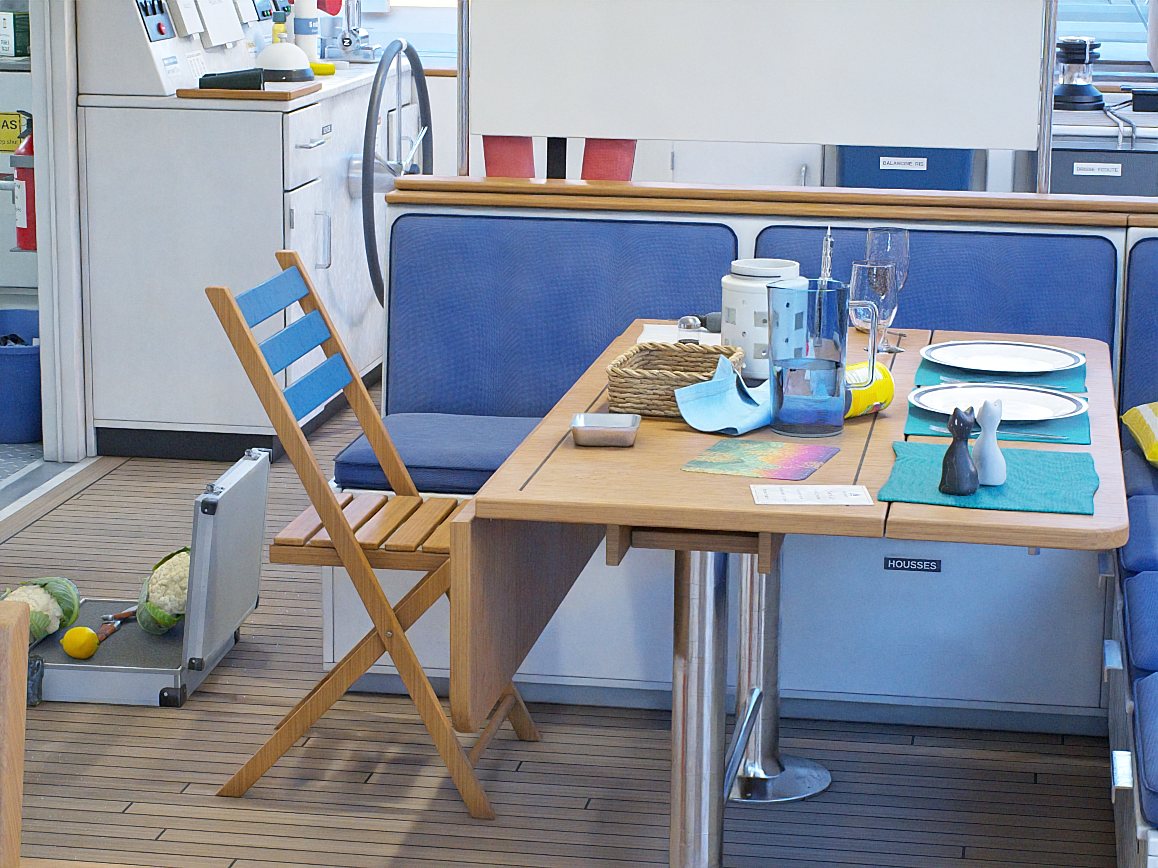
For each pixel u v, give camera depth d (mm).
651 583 4979
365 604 4445
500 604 3741
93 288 7008
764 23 5412
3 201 8080
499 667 3754
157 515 6496
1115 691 4570
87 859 4293
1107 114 7503
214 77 6918
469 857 4319
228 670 5283
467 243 5383
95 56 6891
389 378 5448
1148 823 3317
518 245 5369
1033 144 5376
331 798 4580
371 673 5146
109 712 5020
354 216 7613
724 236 5310
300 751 4816
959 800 4605
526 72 5510
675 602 3762
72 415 7009
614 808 4547
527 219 5380
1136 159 7112
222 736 4892
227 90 6840
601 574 4991
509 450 5021
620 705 5079
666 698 5061
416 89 8236
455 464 4996
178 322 6989
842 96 5417
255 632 5540
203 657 5049
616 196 5417
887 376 4027
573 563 4337
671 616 4985
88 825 4442
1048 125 5360
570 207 5372
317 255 7161
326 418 7569
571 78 5498
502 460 4989
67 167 6874
